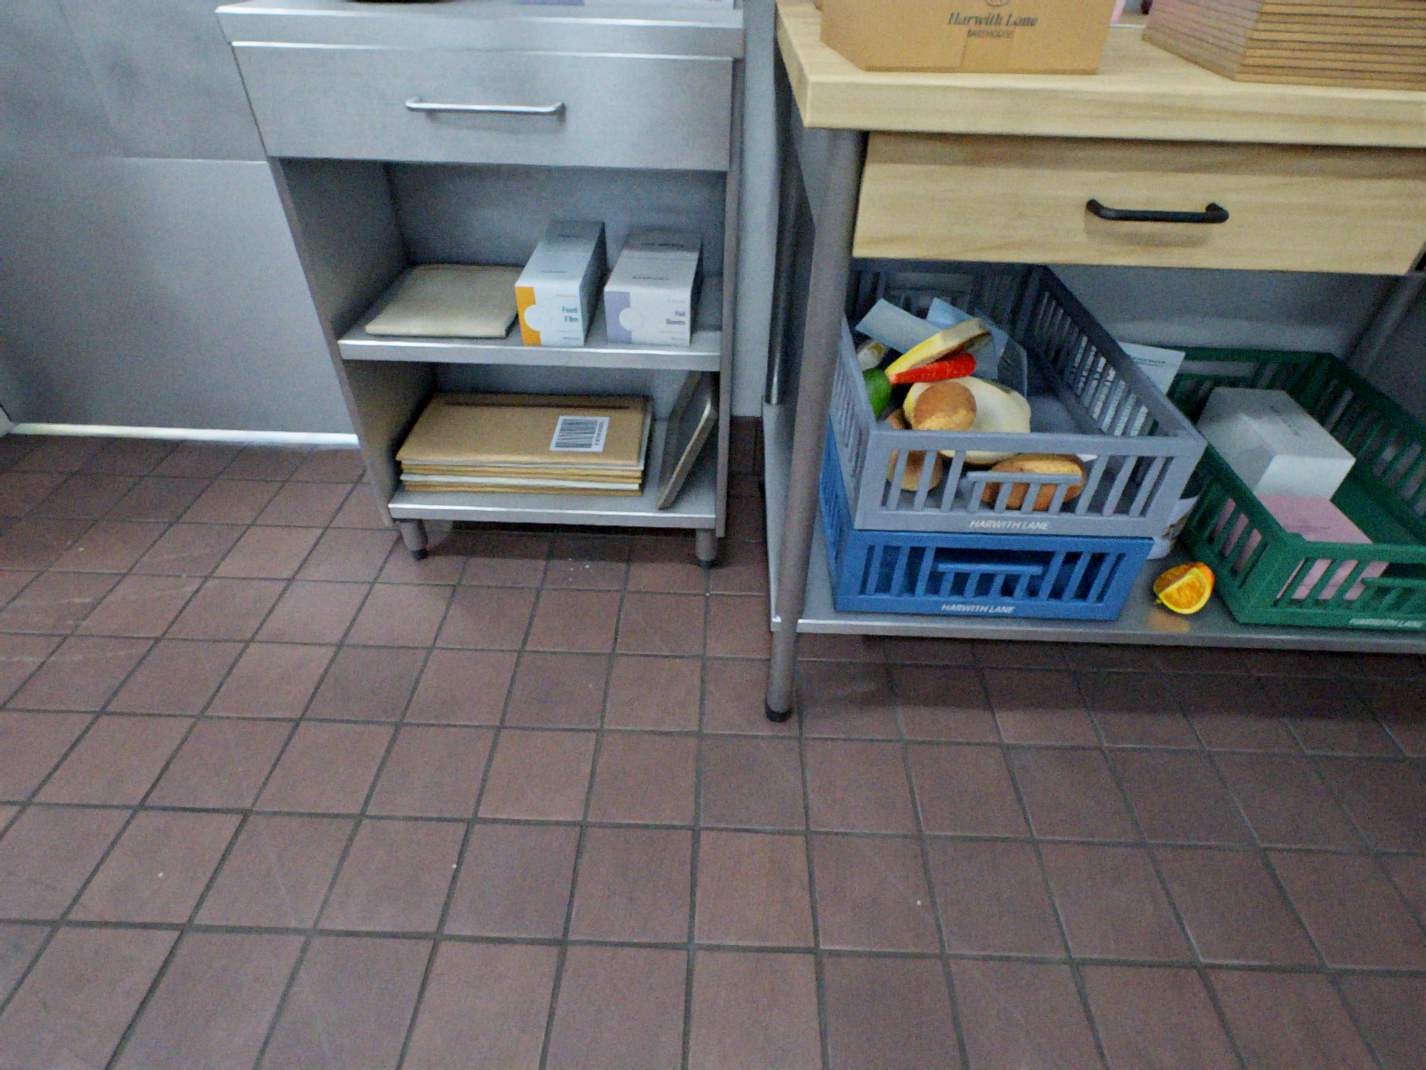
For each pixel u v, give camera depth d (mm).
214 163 1422
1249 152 668
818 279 761
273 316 1612
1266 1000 912
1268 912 994
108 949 927
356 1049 851
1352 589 1101
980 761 1163
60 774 1111
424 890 991
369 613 1377
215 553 1493
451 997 895
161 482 1671
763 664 1306
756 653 1323
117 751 1143
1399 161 669
